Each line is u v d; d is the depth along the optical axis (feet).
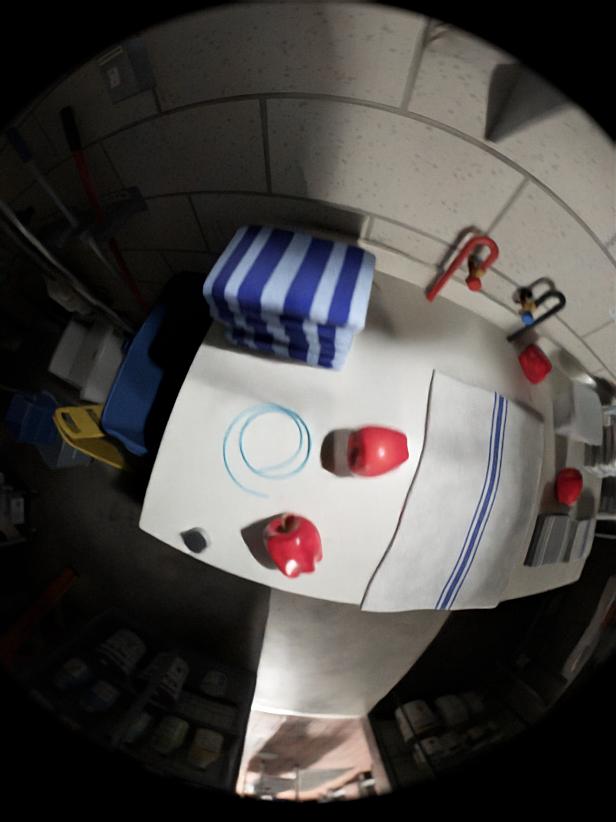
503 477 1.108
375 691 2.536
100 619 2.335
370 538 1.051
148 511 1.045
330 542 1.045
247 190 1.099
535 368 1.121
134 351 1.787
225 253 0.833
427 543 1.025
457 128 0.395
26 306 3.678
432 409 1.195
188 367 2.811
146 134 0.611
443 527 1.045
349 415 1.200
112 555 3.316
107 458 2.949
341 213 1.140
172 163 0.876
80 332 4.088
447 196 0.767
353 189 0.950
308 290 0.759
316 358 1.137
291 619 3.217
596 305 0.667
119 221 1.089
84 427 2.377
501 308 1.218
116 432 1.575
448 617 3.120
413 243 1.166
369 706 2.335
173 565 3.401
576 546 0.872
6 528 2.908
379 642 3.034
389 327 1.330
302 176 0.942
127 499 3.663
